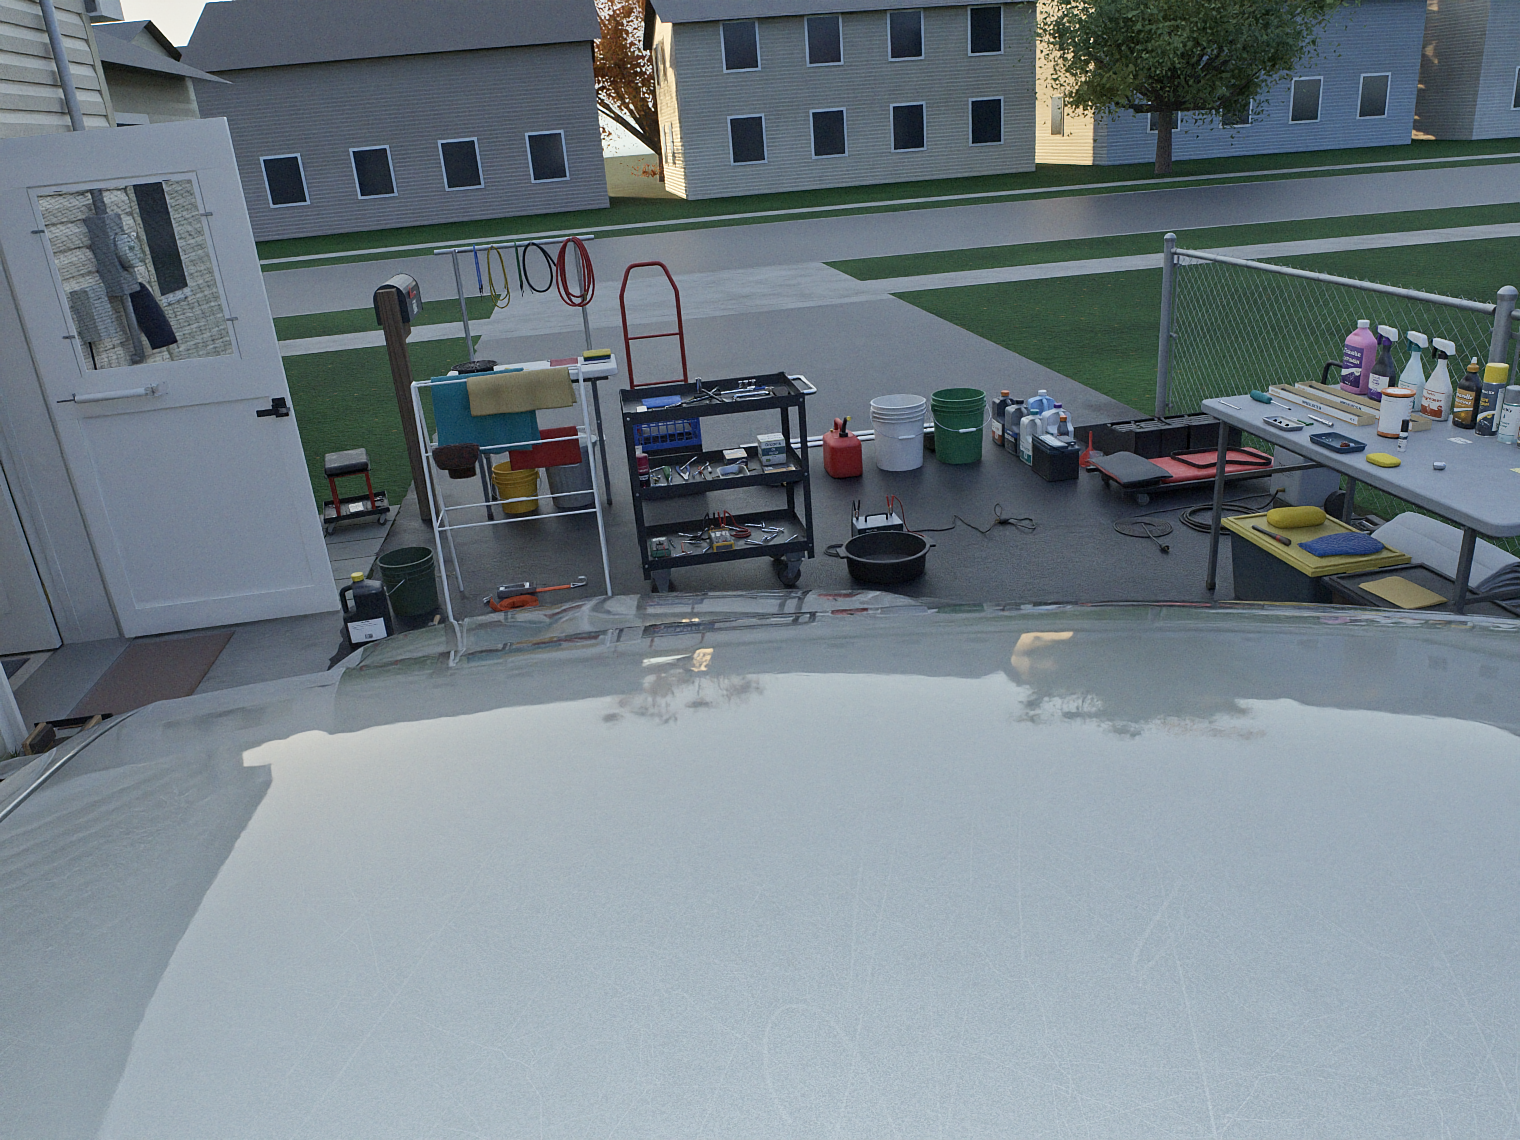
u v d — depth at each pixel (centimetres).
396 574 455.5
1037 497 546.3
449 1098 29.3
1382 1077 29.3
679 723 53.4
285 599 468.0
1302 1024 31.3
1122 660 62.4
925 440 638.3
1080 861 39.5
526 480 580.7
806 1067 30.0
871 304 1164.6
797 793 45.1
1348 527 395.8
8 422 425.0
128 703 405.3
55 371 419.2
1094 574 451.5
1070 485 559.8
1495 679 60.1
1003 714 53.4
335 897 38.8
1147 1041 30.7
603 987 33.4
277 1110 29.1
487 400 432.0
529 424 443.8
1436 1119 27.9
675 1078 29.8
